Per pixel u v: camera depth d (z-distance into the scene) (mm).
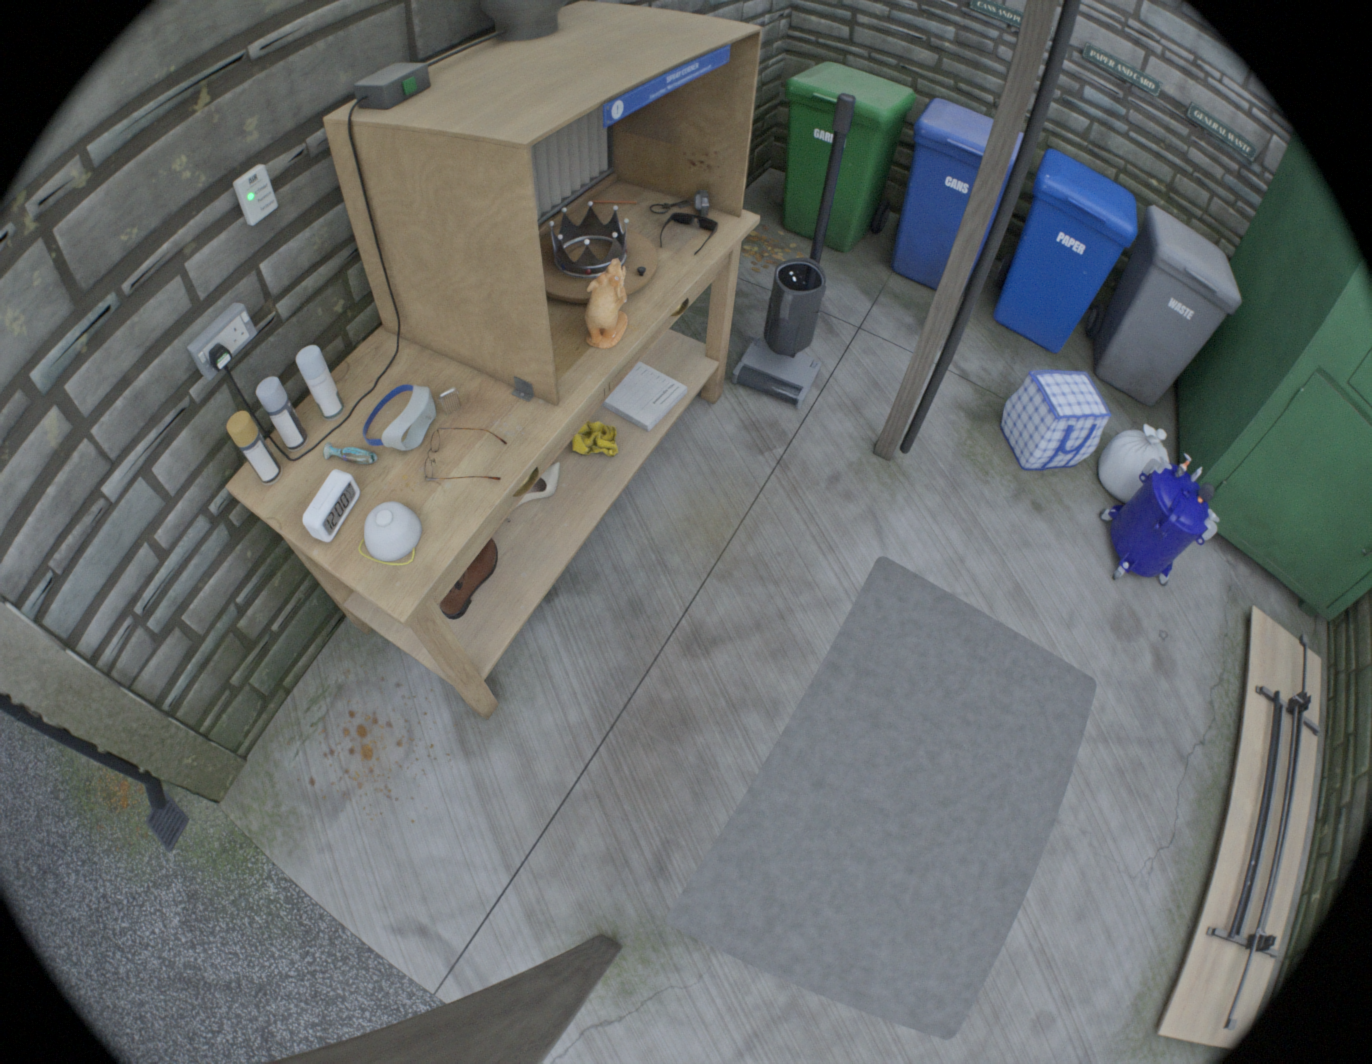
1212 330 2104
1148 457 2200
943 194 2473
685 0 1858
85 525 974
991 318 2892
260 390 1223
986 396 2619
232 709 1643
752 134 3008
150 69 624
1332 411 1464
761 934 1623
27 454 777
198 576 1359
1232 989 1289
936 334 1878
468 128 940
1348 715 1681
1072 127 2298
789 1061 1426
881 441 2357
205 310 1072
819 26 2573
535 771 1838
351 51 999
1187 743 1865
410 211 1155
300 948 1503
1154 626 2103
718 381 2417
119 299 856
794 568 2185
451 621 1819
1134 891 1615
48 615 934
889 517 2295
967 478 2396
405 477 1348
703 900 1671
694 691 1975
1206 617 2124
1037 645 2064
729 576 2164
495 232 1100
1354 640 1820
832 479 2365
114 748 1206
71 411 853
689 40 1203
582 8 1373
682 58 1128
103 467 975
